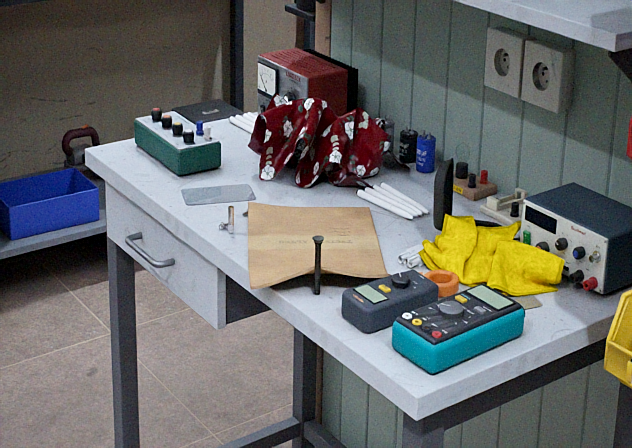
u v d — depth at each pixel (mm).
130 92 4141
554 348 1522
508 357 1471
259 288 1602
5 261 3749
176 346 3282
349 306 1532
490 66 1910
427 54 2095
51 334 3325
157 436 2876
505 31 1888
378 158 1994
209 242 1765
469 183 1954
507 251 1644
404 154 2093
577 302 1615
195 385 3096
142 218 1983
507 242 1656
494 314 1480
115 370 2242
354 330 1524
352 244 1758
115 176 2021
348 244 1758
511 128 1943
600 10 1547
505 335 1493
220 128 2240
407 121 2175
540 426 2002
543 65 1829
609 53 1485
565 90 1801
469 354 1454
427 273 1623
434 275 1627
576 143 1825
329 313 1565
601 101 1769
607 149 1774
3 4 3178
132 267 2180
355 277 1667
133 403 2263
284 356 3248
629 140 1355
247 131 2229
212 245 1757
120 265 2162
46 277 3653
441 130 2096
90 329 3358
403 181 2013
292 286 1636
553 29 1520
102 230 3558
